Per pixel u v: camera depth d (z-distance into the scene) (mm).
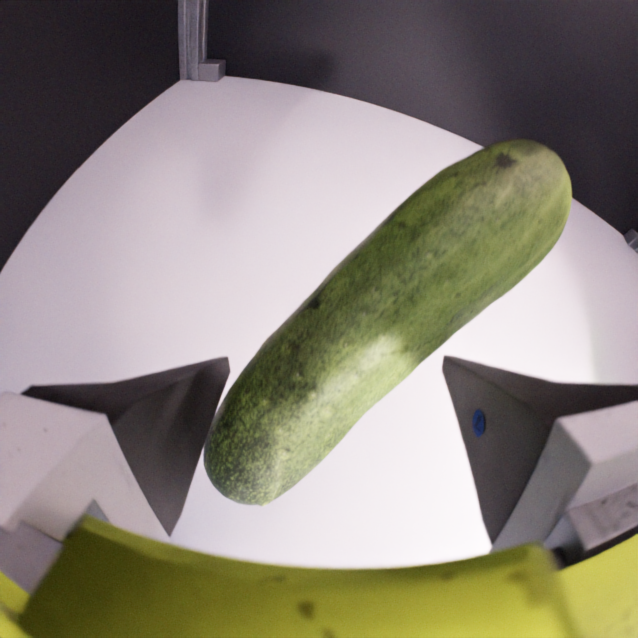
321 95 460
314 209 313
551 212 72
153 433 58
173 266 252
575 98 338
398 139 426
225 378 103
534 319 308
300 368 81
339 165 360
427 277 76
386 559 177
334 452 209
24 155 194
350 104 460
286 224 296
